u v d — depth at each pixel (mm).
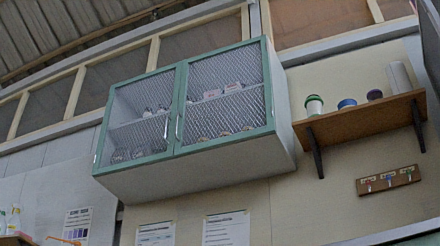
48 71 3301
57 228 2186
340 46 2161
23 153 2867
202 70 2112
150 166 1791
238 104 1899
